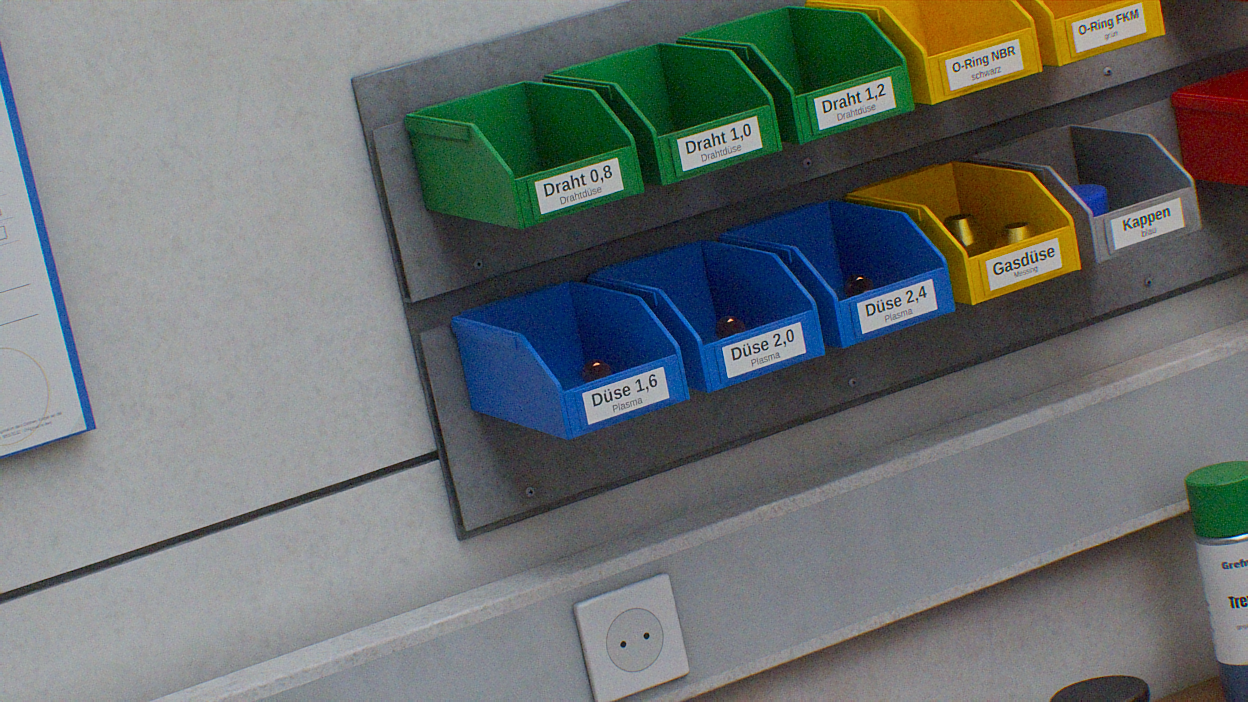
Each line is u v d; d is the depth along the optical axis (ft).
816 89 9.635
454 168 9.011
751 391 9.713
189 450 9.074
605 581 9.437
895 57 9.244
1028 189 9.618
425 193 9.208
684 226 9.635
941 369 10.036
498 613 9.307
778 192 9.756
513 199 8.764
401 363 9.317
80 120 8.873
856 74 9.435
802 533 9.695
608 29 9.485
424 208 9.237
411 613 9.349
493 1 9.350
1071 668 10.343
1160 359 10.257
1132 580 10.414
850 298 9.210
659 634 9.488
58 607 8.950
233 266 9.087
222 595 9.146
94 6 8.864
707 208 9.607
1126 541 10.393
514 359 9.022
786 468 9.860
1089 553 10.338
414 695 9.216
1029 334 10.102
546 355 9.409
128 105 8.926
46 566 8.927
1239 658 10.051
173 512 9.068
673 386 8.997
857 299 9.214
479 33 9.340
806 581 9.713
